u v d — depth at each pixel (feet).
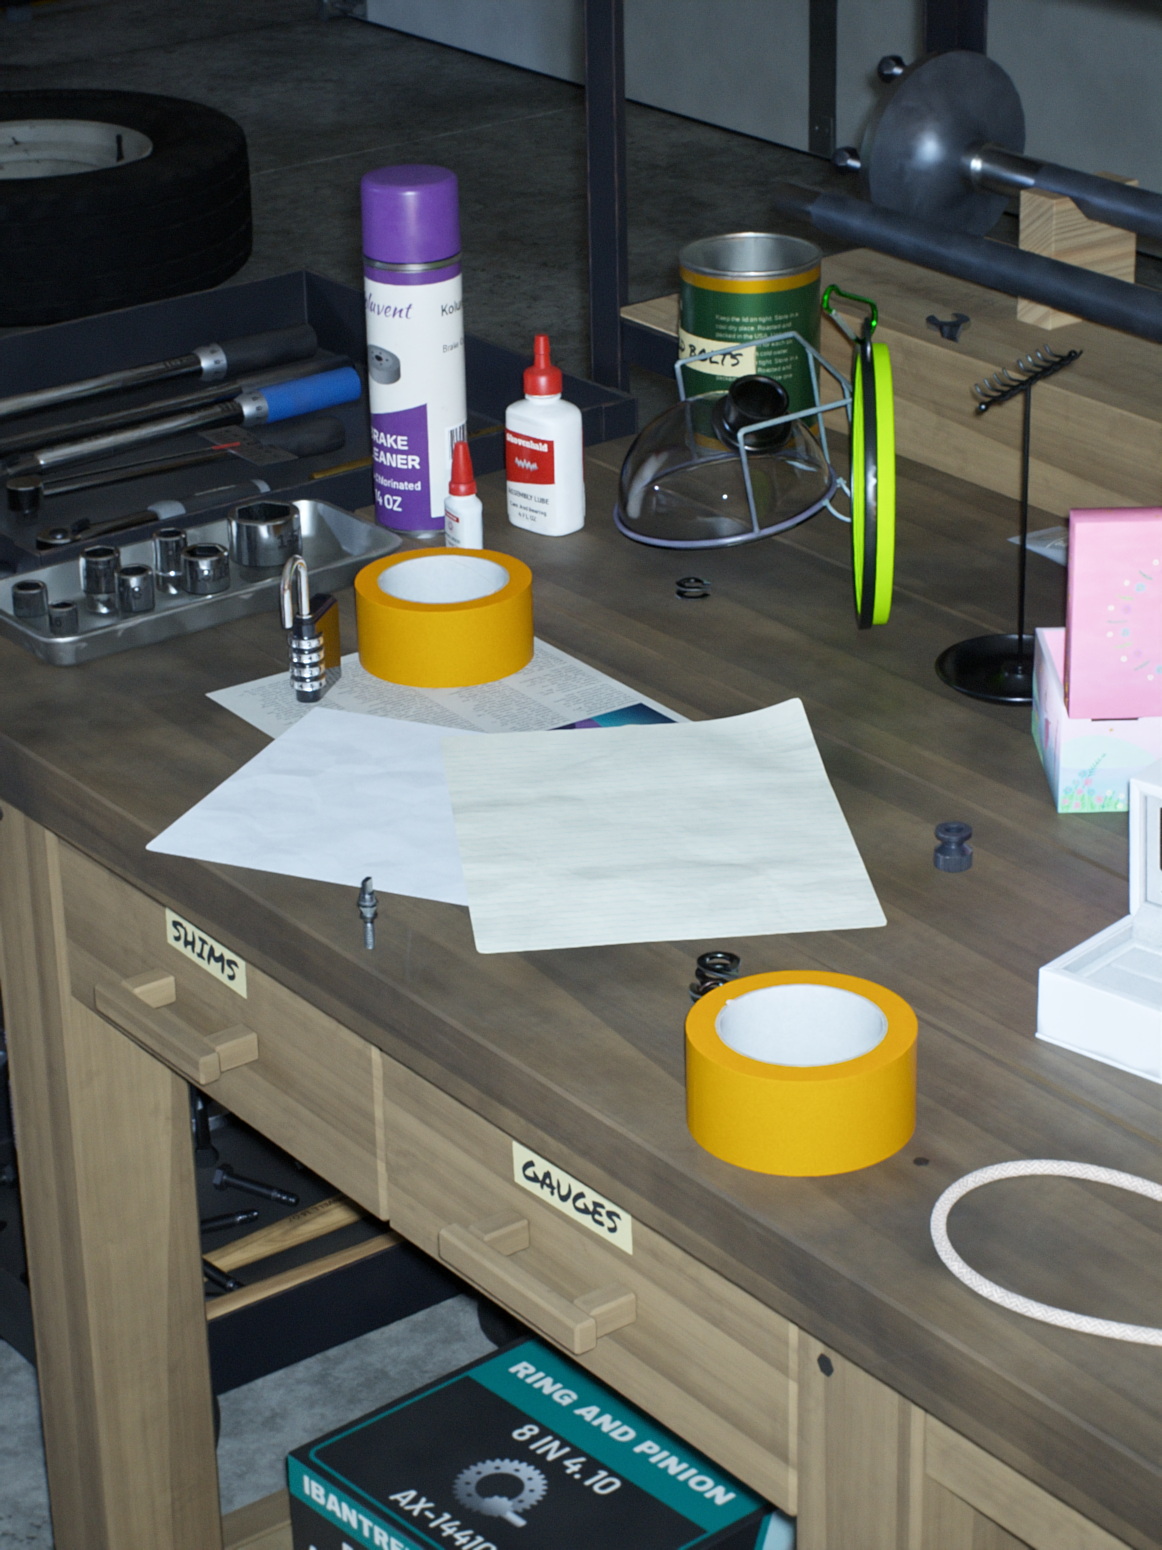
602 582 7.811
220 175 19.460
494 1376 8.347
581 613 7.652
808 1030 5.792
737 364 8.406
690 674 7.341
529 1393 8.282
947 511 8.160
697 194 21.295
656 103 23.027
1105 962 5.951
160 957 7.230
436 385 7.946
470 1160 6.450
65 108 20.551
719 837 6.630
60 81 24.139
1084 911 6.344
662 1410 6.151
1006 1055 5.882
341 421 9.441
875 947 6.236
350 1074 6.723
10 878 7.681
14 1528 9.617
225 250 19.640
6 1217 10.170
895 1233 5.397
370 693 7.285
